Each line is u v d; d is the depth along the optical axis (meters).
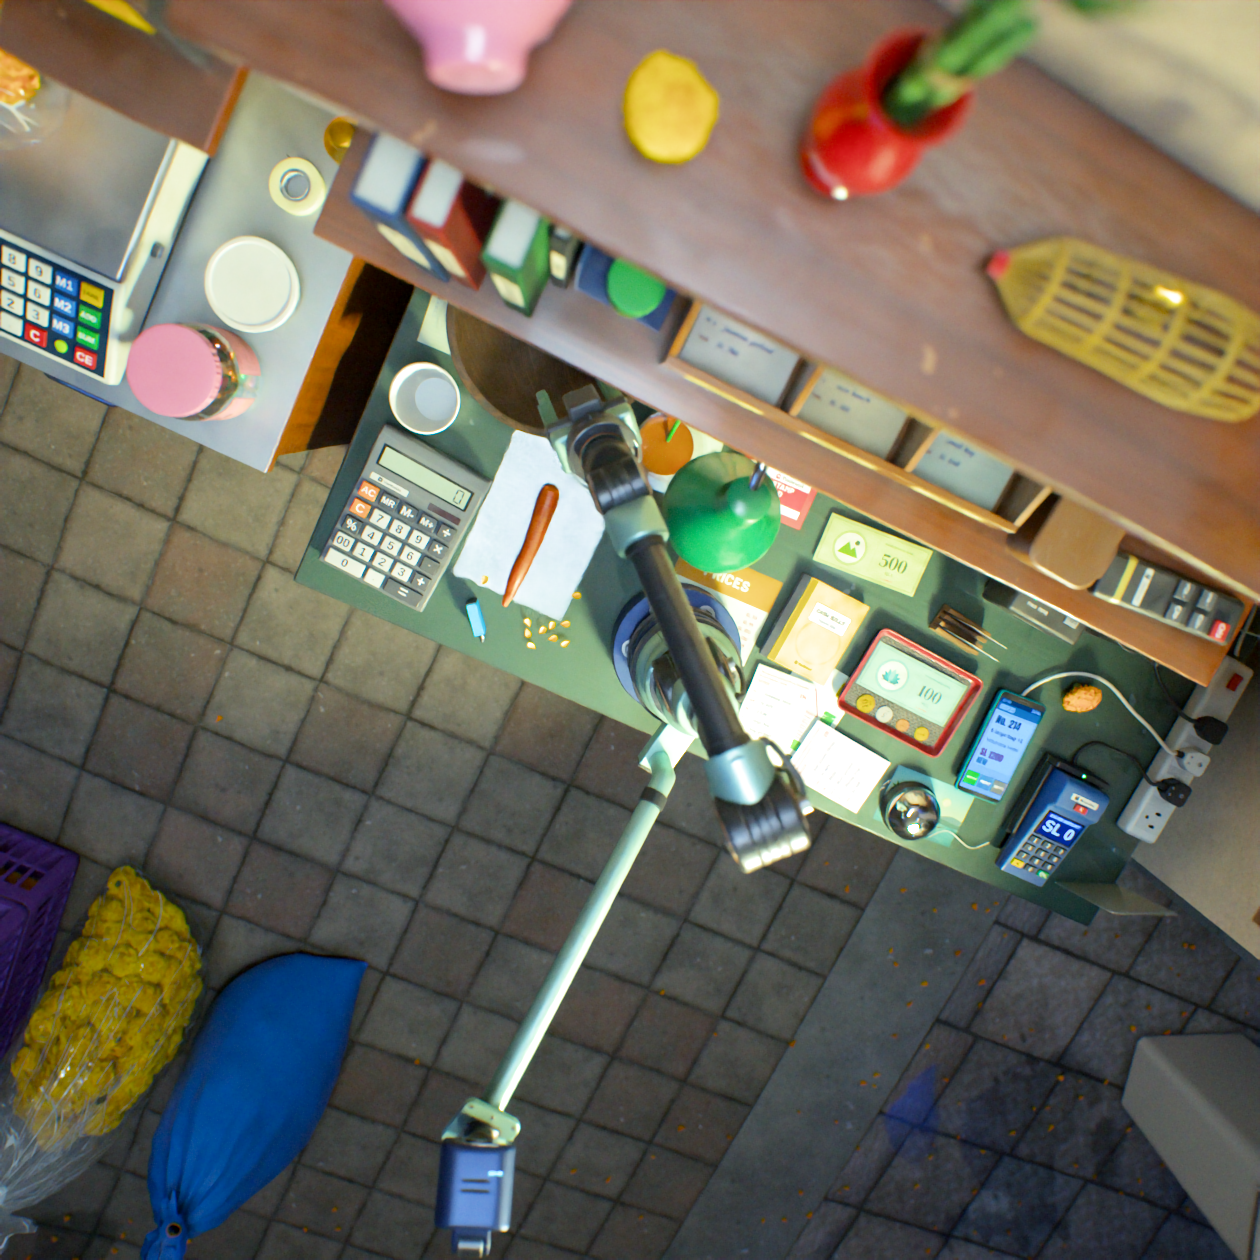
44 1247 2.256
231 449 1.025
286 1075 1.835
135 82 0.560
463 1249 0.778
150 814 2.035
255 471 1.895
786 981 2.272
